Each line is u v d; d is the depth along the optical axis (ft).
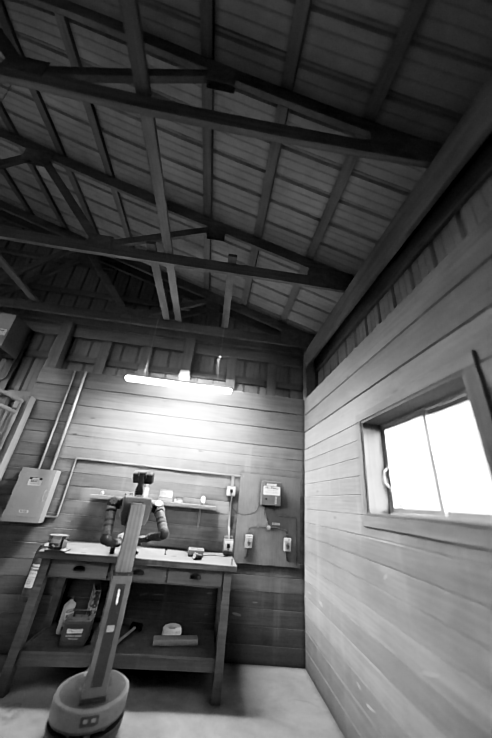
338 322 9.911
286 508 10.716
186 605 9.243
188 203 10.444
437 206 6.484
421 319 5.631
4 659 8.169
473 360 4.306
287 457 11.571
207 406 12.080
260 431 11.889
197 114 5.811
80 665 7.121
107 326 13.432
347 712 6.519
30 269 13.495
